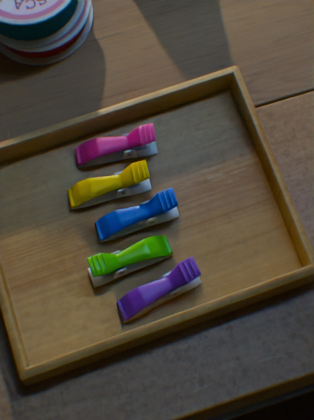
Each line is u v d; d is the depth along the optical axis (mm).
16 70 625
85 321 554
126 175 573
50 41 609
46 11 586
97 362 549
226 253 571
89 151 585
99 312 556
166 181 589
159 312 556
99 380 545
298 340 554
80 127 590
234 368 548
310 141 605
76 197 576
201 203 584
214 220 579
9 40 609
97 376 545
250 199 585
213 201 584
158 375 546
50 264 568
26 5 588
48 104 615
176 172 592
